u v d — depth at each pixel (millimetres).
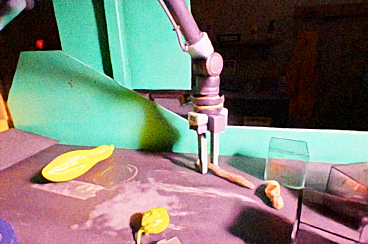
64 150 609
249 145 554
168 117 573
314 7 1950
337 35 2004
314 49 2038
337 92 2164
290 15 2024
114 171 488
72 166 422
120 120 605
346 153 513
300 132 518
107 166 512
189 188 419
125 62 609
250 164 510
